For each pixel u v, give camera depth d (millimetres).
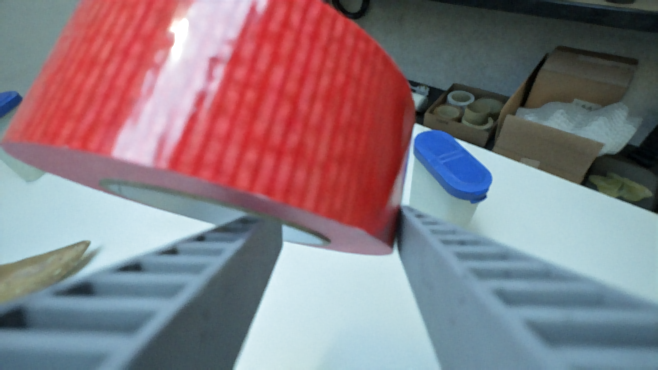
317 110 70
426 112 1218
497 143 944
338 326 334
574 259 363
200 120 61
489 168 475
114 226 459
